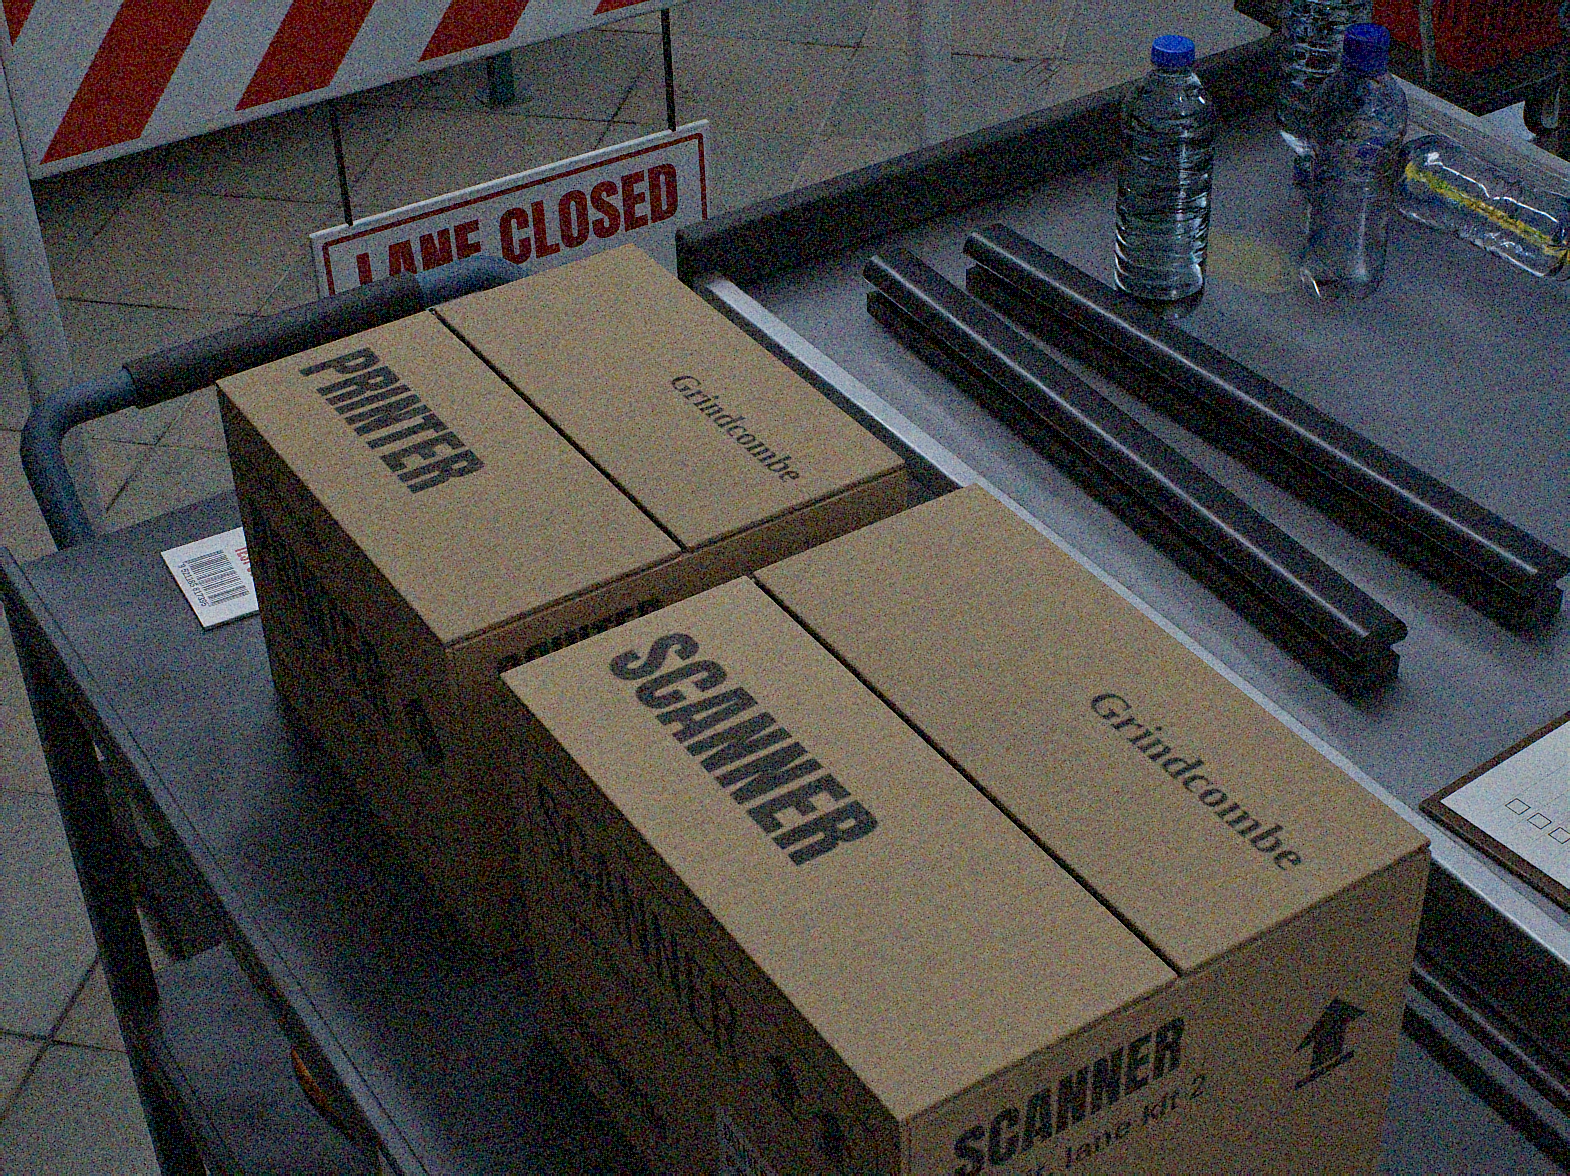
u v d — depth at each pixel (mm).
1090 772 994
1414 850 953
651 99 4010
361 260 2324
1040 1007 894
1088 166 1951
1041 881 945
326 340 1619
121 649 1437
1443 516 1486
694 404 1257
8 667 2874
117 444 3244
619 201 2441
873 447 1221
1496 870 1301
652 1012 1039
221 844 1301
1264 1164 1013
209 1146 1583
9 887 2577
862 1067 873
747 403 1257
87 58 2074
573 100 4016
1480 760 1372
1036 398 1614
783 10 4273
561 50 4170
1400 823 965
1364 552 1531
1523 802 1335
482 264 1665
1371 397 1671
